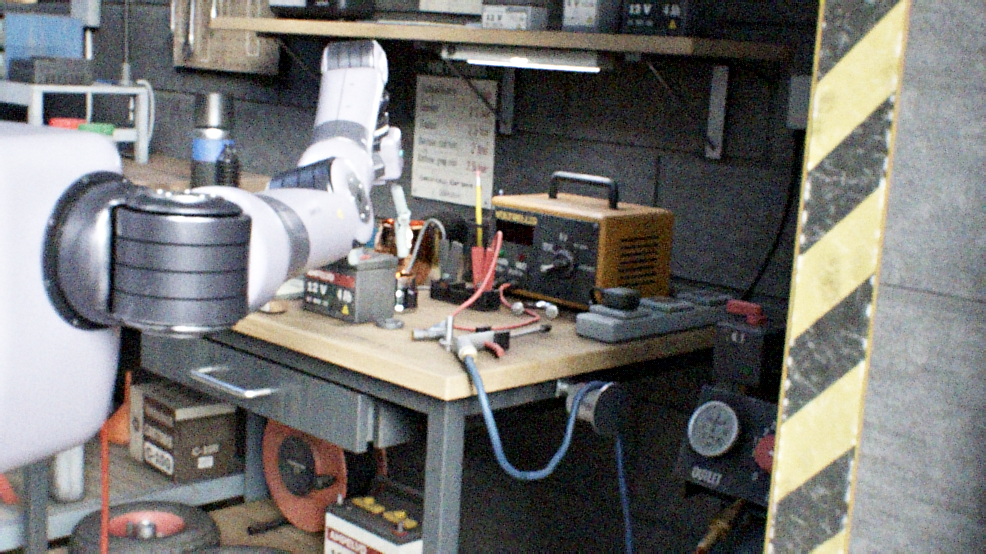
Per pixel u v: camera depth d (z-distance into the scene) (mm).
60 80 2675
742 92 1928
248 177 2691
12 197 927
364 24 2134
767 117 1904
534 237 1907
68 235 960
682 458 1543
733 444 1485
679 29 1721
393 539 2125
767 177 1911
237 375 1804
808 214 889
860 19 849
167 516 2388
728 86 1934
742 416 1510
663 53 1716
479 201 2109
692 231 2015
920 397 848
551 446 2268
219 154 2191
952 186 820
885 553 876
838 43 862
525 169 2253
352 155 1346
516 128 2260
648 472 2120
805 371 902
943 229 826
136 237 939
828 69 869
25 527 2324
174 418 2688
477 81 2309
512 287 1932
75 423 1043
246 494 2804
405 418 1677
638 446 2136
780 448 922
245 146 2837
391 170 1586
